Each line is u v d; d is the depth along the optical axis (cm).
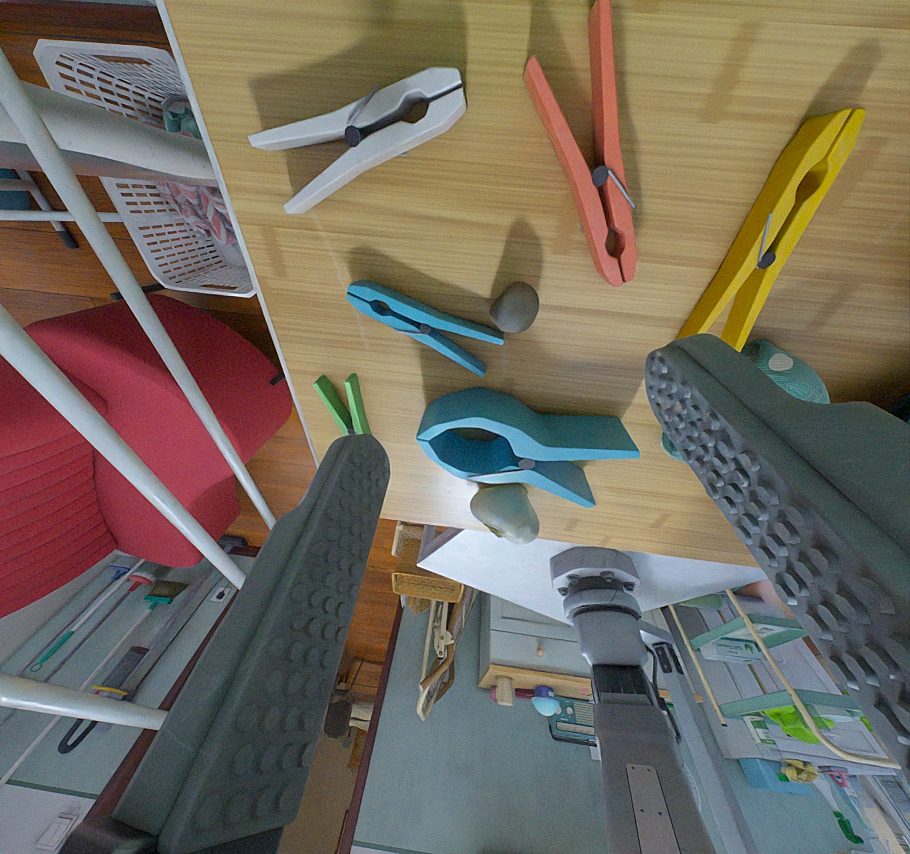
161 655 165.0
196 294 98.0
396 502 23.8
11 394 58.7
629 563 56.0
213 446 80.0
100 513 109.1
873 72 8.1
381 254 12.3
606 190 9.6
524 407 16.1
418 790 133.5
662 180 10.0
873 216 10.0
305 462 148.9
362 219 11.6
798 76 8.3
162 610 182.3
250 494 17.9
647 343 13.5
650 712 38.3
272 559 5.8
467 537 59.7
